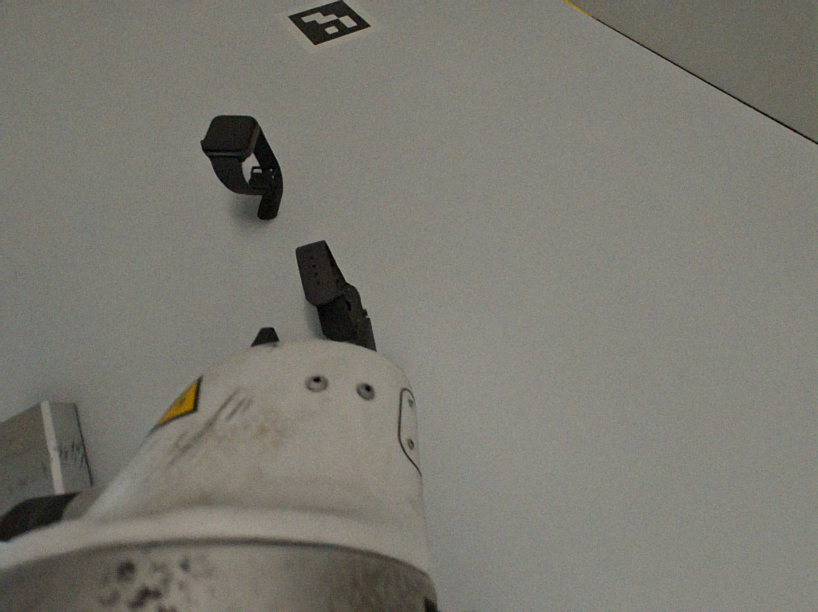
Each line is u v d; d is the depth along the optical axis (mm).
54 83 246
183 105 237
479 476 134
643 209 198
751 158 218
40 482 120
